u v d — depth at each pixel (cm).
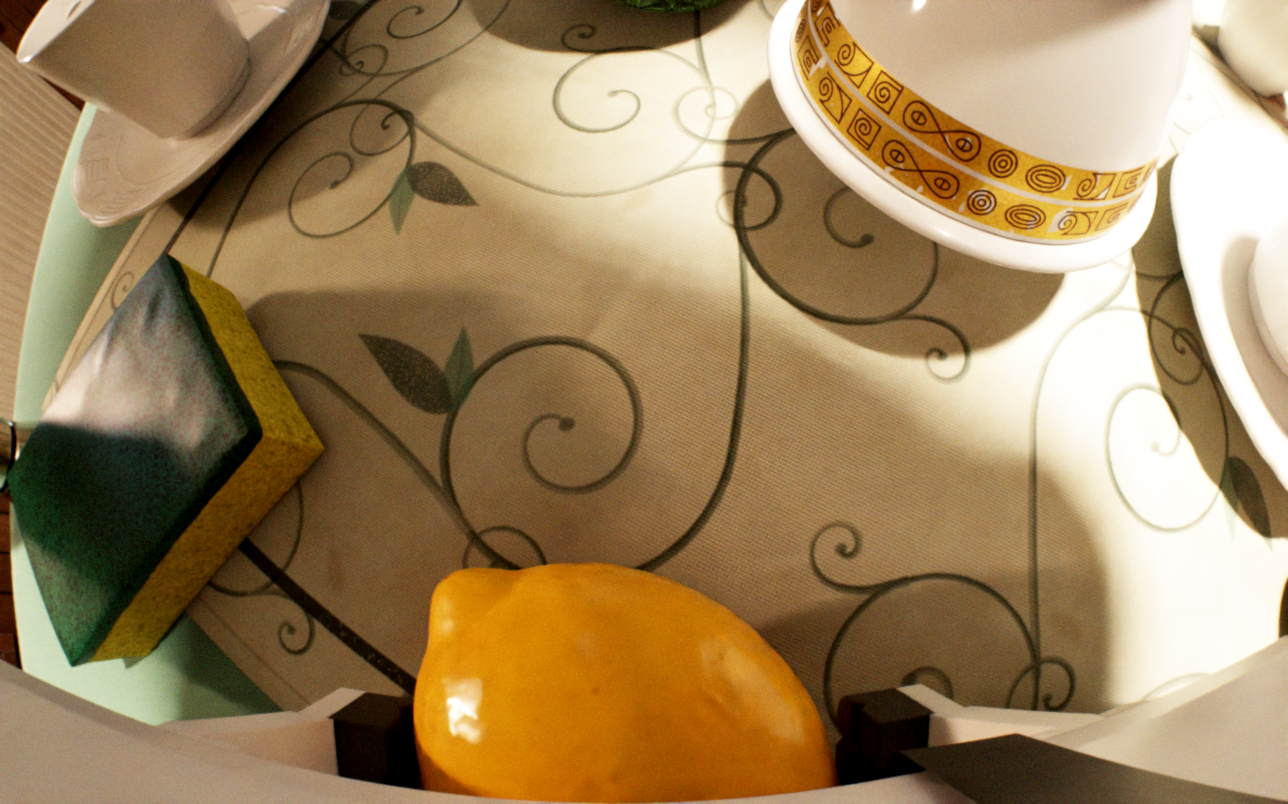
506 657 6.5
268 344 14.4
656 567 12.1
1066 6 6.1
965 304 13.3
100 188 15.5
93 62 11.0
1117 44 6.2
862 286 13.6
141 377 10.8
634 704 6.0
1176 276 13.0
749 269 13.9
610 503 12.5
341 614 12.1
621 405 13.2
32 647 12.1
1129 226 9.6
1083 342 12.7
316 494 13.1
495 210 15.0
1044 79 7.0
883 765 6.7
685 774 5.6
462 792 5.6
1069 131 7.4
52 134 97.3
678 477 12.6
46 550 9.8
